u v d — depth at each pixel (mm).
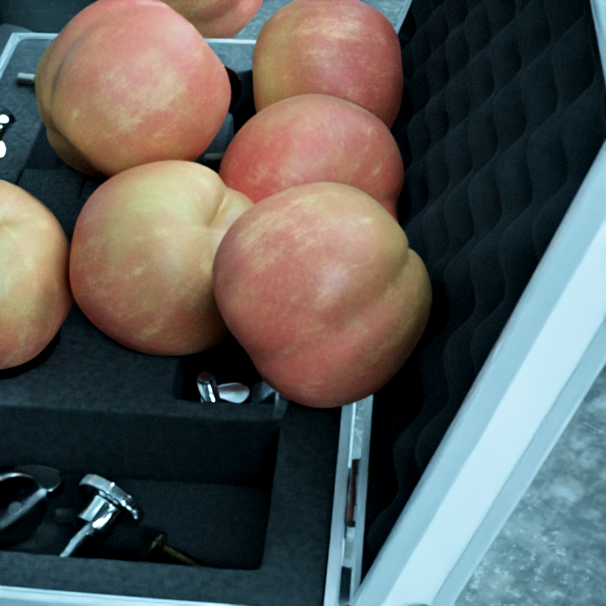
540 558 621
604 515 641
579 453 672
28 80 818
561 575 613
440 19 747
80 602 526
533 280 422
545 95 510
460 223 575
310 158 629
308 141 630
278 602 529
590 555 622
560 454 671
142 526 612
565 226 408
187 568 541
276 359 536
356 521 552
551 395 448
